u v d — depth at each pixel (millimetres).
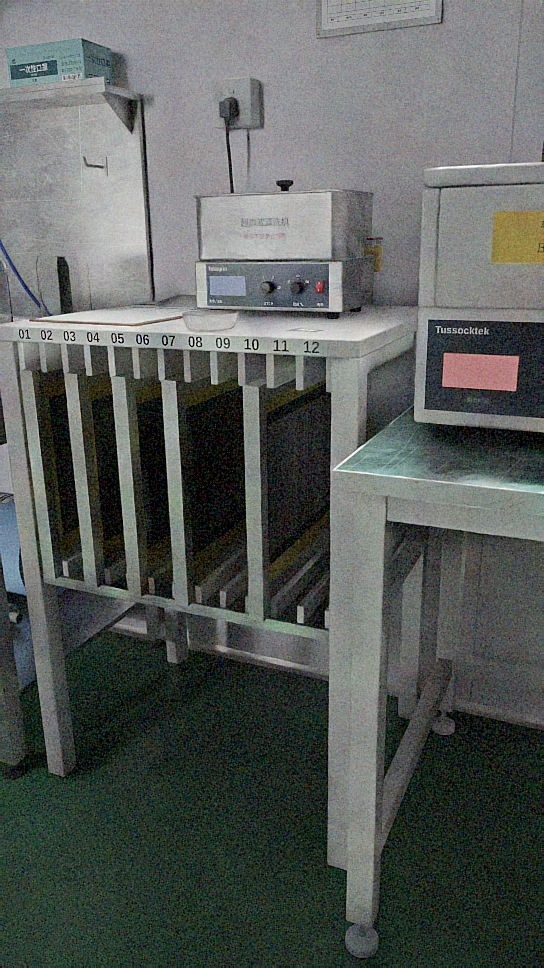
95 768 1531
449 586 1515
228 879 1261
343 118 1448
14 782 1495
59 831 1370
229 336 1078
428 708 1402
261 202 1230
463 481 844
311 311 1251
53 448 1342
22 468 1313
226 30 1491
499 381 981
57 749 1489
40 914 1202
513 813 1393
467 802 1422
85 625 1724
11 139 1744
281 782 1482
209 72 1529
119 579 1343
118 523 1392
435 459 928
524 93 1314
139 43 1572
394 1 1348
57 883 1259
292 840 1340
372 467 901
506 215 922
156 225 1675
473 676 1556
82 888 1249
